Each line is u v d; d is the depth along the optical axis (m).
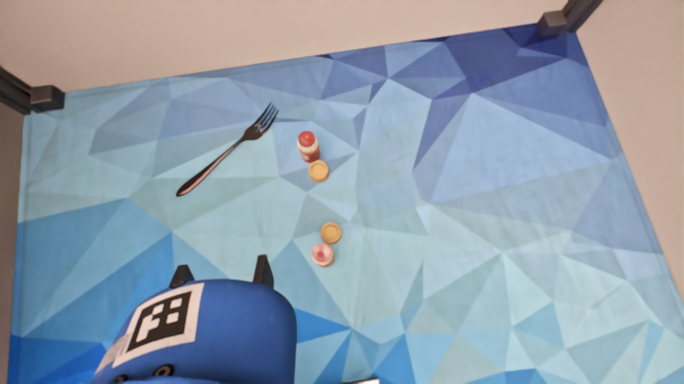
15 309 0.484
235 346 0.128
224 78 0.575
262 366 0.127
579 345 0.475
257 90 0.570
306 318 0.483
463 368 0.468
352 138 0.550
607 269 0.501
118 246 0.506
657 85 0.474
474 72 0.580
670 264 0.498
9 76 0.505
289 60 0.584
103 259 0.502
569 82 0.576
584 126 0.556
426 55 0.588
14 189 0.519
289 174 0.535
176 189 0.528
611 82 0.546
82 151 0.543
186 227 0.514
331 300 0.489
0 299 0.470
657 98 0.477
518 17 0.584
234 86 0.572
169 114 0.559
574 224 0.517
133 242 0.508
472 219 0.518
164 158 0.540
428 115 0.560
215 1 0.453
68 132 0.550
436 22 0.561
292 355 0.143
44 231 0.511
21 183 0.529
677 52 0.441
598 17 0.550
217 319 0.135
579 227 0.516
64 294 0.489
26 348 0.472
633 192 0.530
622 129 0.540
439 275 0.498
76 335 0.476
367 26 0.543
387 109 0.563
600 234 0.513
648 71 0.483
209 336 0.129
